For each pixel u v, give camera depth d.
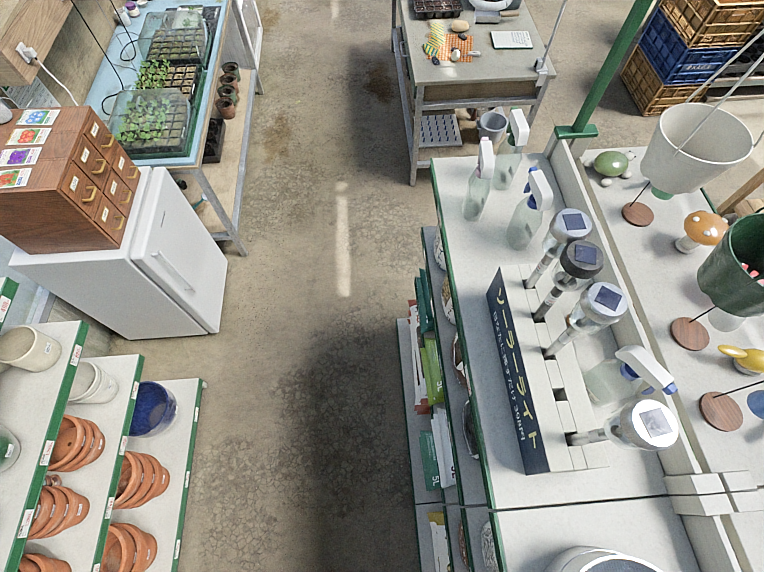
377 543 1.792
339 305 2.348
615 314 0.544
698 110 0.721
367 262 2.488
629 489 0.753
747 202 2.458
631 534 0.719
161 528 1.716
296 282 2.421
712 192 2.755
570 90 3.264
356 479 1.913
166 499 1.768
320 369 2.167
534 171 0.866
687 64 2.747
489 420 0.812
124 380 1.615
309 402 2.084
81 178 1.344
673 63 2.799
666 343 0.889
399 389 2.116
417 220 2.641
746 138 0.681
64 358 1.286
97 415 1.551
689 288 0.955
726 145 0.716
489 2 1.727
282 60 3.451
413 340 1.934
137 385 1.632
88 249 1.514
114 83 2.060
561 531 0.721
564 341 0.675
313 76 3.349
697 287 0.956
